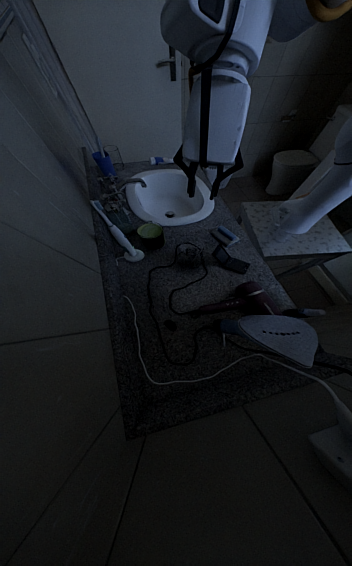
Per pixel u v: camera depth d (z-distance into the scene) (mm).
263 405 276
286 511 135
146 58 909
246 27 155
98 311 324
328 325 718
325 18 166
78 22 753
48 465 142
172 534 137
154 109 1133
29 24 739
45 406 158
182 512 151
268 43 989
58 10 714
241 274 503
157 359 390
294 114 1449
